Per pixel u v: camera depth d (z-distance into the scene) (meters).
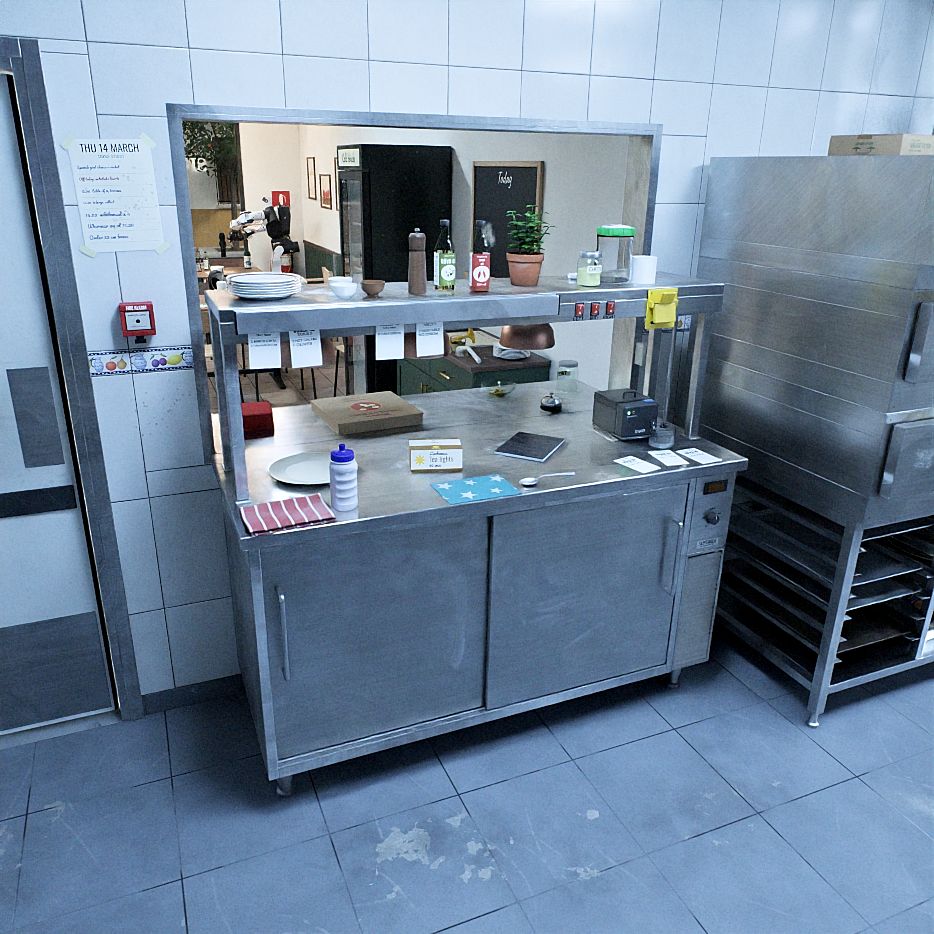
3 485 2.373
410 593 2.275
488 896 2.090
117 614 2.579
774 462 2.728
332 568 2.147
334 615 2.200
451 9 2.368
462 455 2.543
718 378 2.938
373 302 2.093
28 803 2.371
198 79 2.171
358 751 2.358
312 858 2.196
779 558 2.831
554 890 2.110
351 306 2.048
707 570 2.693
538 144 4.007
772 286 2.636
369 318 2.077
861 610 2.986
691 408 2.697
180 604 2.666
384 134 6.197
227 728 2.698
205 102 2.196
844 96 3.035
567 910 2.054
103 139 2.129
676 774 2.523
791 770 2.547
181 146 2.207
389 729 2.413
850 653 2.878
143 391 2.389
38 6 1.981
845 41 2.952
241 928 1.992
